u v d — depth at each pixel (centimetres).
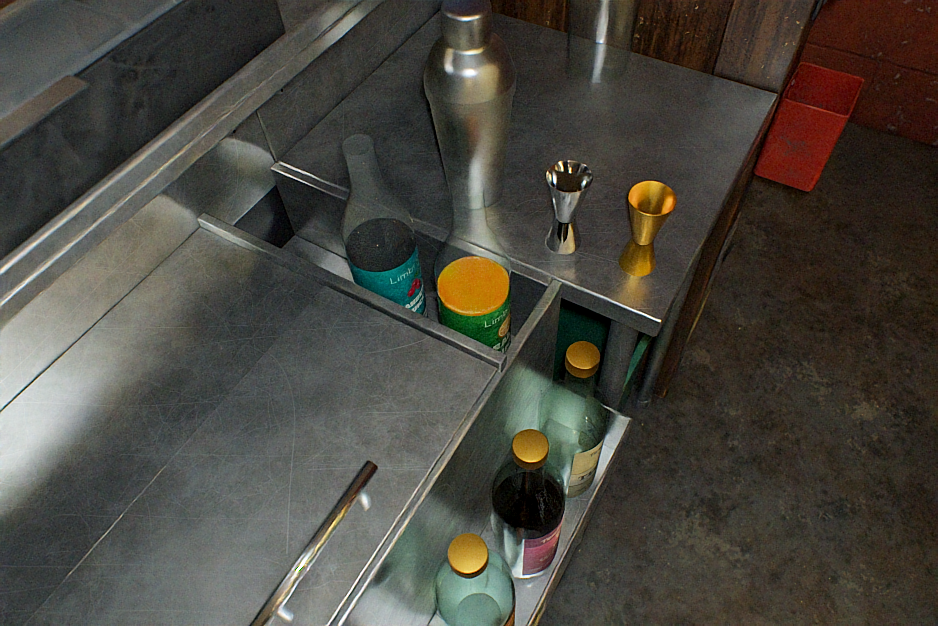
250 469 57.9
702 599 126.6
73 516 56.8
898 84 186.7
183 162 47.1
